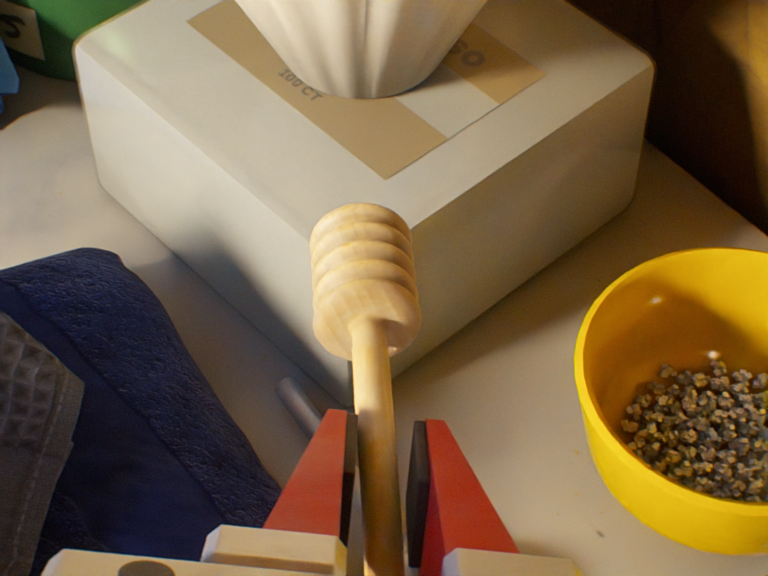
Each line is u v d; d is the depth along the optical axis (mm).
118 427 432
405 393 480
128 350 451
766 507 395
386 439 284
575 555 446
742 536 408
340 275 309
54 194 531
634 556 445
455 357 489
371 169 448
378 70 445
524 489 459
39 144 545
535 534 450
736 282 453
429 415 475
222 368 486
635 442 448
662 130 552
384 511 272
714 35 507
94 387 441
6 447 403
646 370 462
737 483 437
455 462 260
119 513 415
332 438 267
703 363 467
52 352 448
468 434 471
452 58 477
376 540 267
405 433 471
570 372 485
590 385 420
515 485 460
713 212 527
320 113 462
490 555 201
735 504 396
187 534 413
